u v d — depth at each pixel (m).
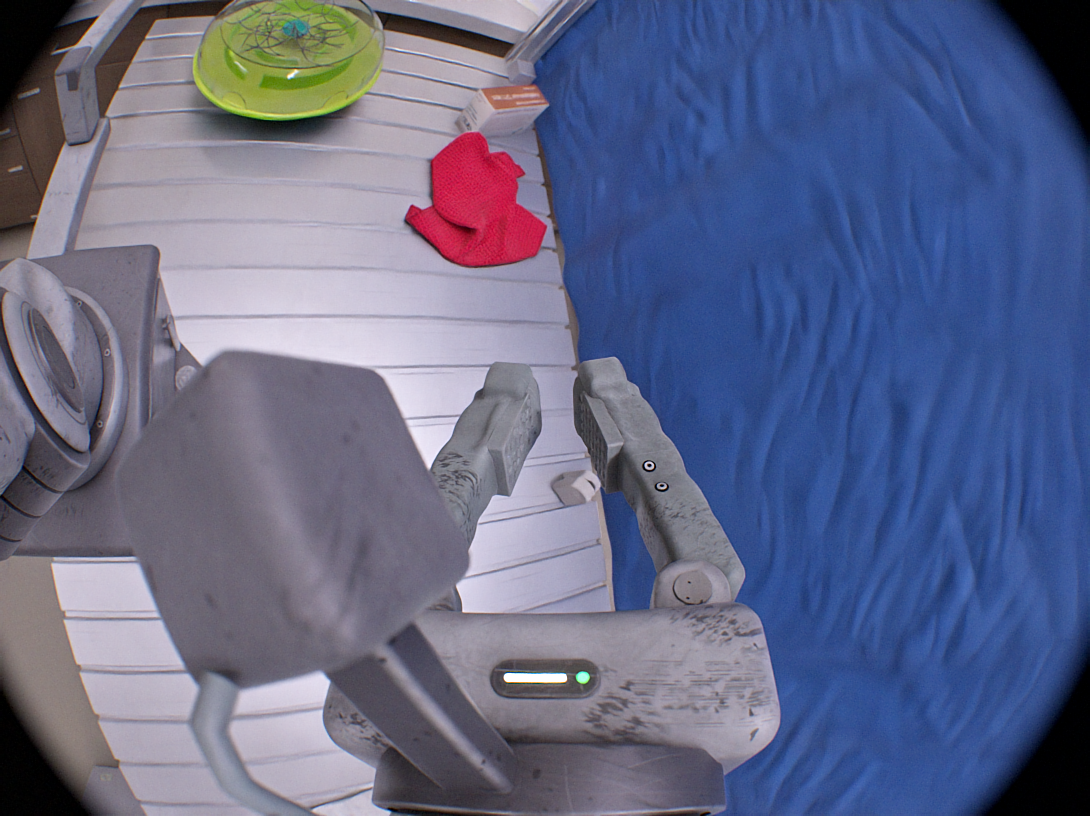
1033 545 0.217
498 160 0.644
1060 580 0.181
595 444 0.161
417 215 0.577
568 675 0.077
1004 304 0.245
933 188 0.282
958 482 0.288
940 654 0.276
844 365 0.388
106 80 0.476
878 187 0.332
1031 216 0.202
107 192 0.365
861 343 0.371
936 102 0.252
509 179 0.655
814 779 0.357
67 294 0.146
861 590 0.362
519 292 0.667
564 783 0.053
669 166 0.543
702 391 0.534
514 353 0.643
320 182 0.534
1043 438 0.215
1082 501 0.175
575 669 0.078
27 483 0.082
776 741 0.420
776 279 0.434
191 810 0.277
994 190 0.227
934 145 0.271
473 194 0.630
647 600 0.599
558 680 0.076
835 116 0.347
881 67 0.294
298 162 0.518
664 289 0.570
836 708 0.361
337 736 0.069
